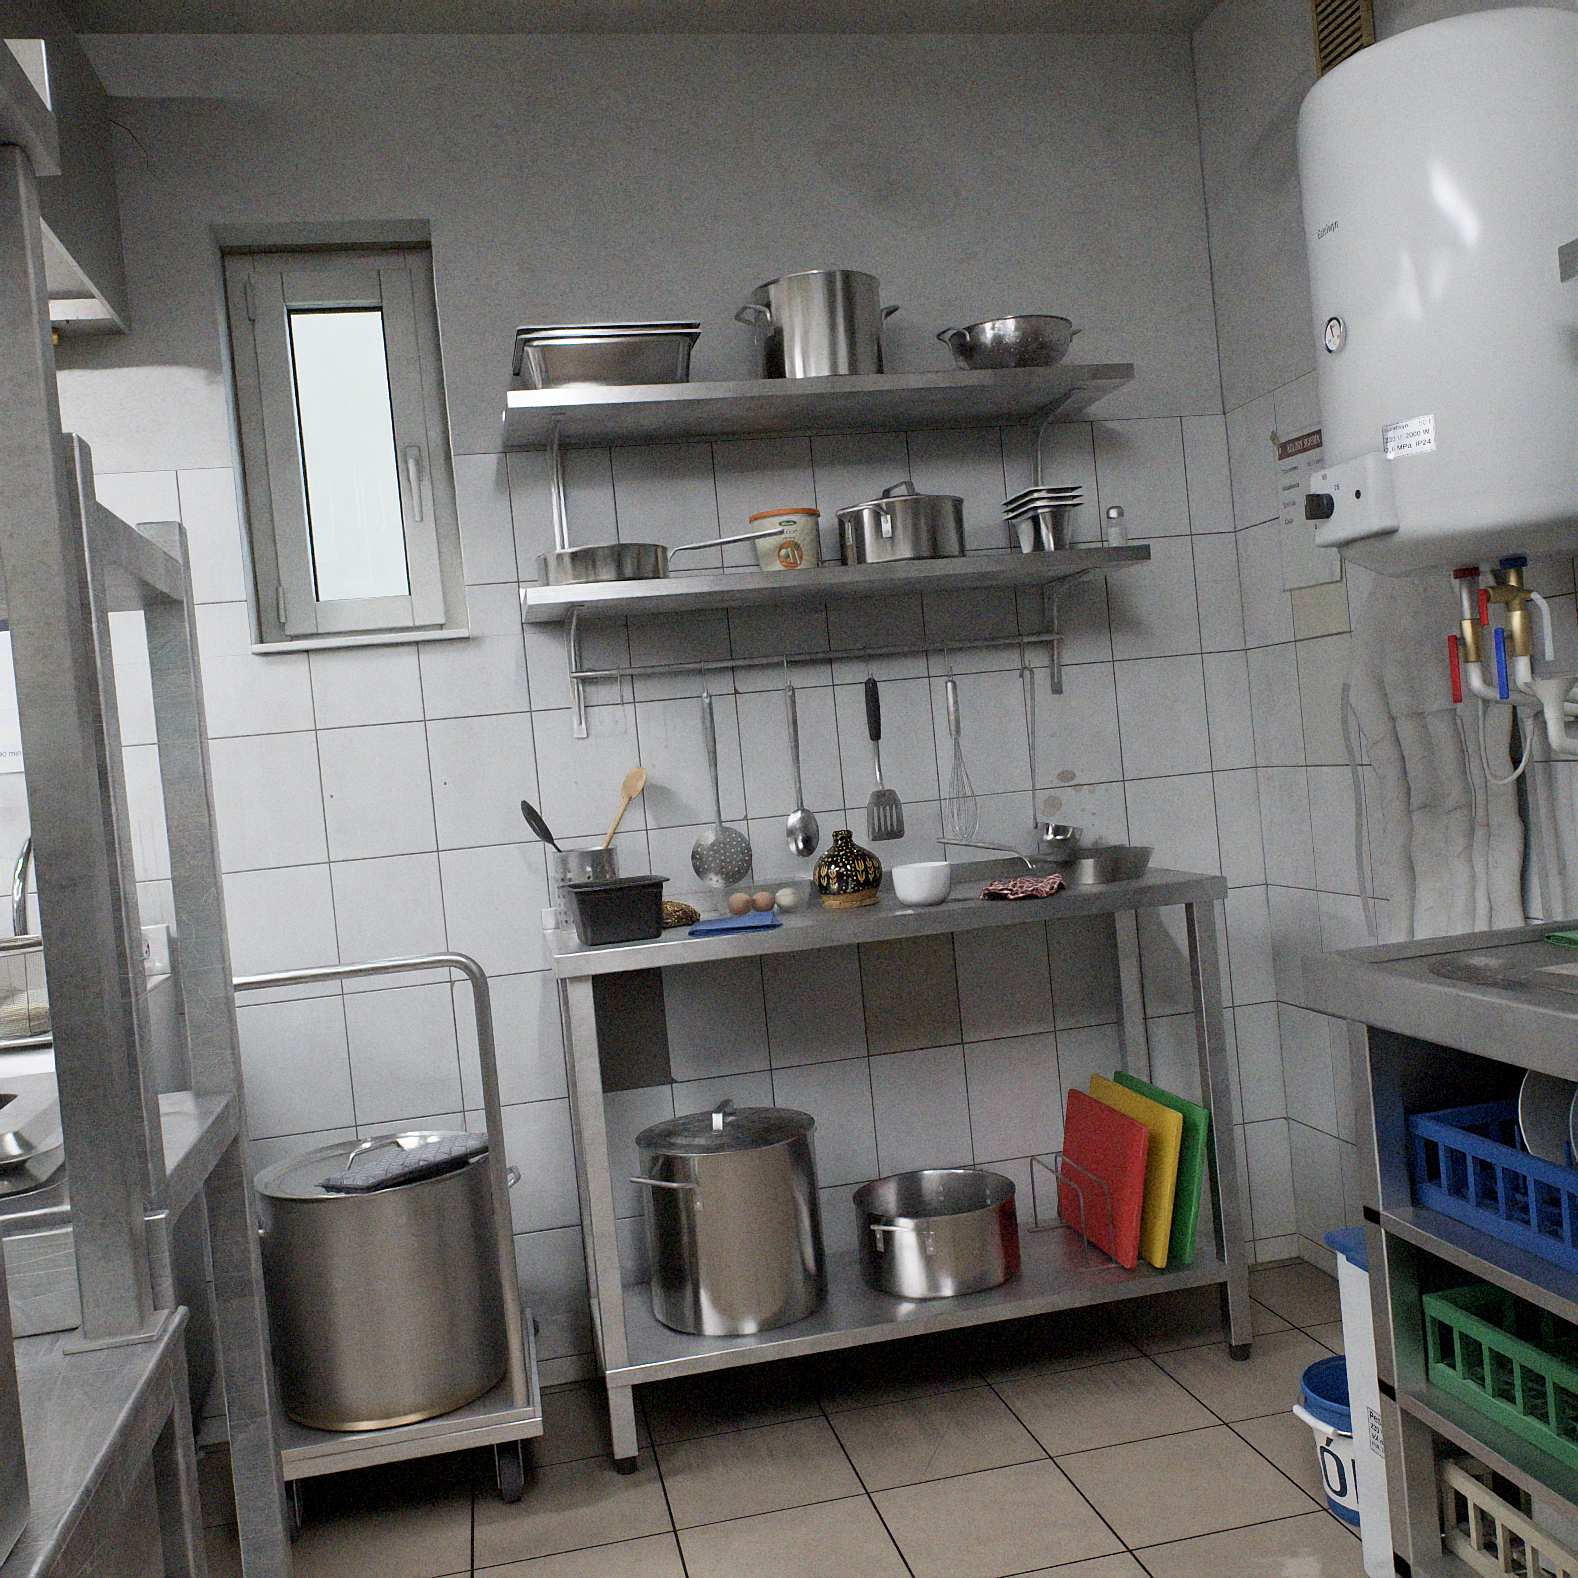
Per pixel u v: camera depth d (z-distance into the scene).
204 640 2.845
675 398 2.707
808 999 3.074
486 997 2.437
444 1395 2.479
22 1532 0.599
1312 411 2.921
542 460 2.968
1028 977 3.166
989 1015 3.149
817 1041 3.077
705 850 2.967
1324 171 2.045
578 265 2.984
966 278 3.140
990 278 3.151
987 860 3.118
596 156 2.991
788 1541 2.302
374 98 2.908
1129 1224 2.789
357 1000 2.901
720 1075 3.039
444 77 2.933
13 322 0.794
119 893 0.863
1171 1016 3.229
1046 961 3.173
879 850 3.102
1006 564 2.829
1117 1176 2.859
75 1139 0.801
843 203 3.089
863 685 3.095
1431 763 2.613
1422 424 1.951
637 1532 2.372
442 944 2.932
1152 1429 2.552
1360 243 1.996
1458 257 1.914
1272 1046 3.274
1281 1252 3.279
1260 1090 3.269
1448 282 1.922
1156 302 3.223
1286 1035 3.250
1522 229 1.894
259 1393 1.161
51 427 0.802
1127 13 3.118
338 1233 2.433
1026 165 3.165
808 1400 2.795
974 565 2.817
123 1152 0.806
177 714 1.148
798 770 3.011
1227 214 3.166
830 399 2.815
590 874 2.828
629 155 3.004
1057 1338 2.971
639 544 2.738
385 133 2.912
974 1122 3.143
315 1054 2.886
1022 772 3.162
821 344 2.798
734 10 2.950
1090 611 3.191
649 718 3.009
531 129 2.966
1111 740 3.201
